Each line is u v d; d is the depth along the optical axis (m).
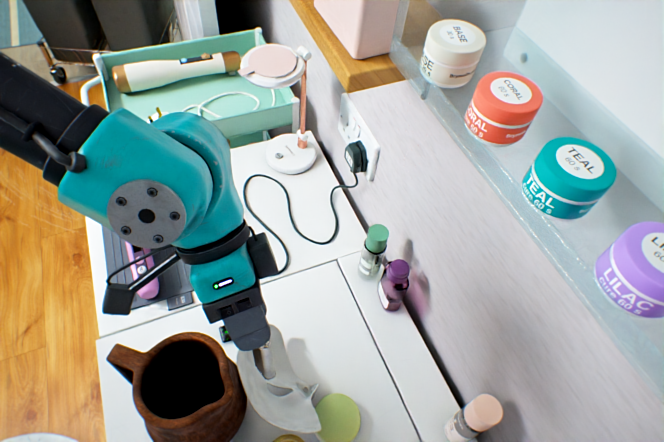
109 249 0.798
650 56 0.300
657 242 0.227
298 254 0.817
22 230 1.696
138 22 1.919
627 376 0.394
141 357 0.525
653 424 0.385
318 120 1.004
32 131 0.280
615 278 0.231
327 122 0.950
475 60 0.326
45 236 1.686
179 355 0.580
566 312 0.442
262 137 1.390
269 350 0.484
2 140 0.291
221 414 0.518
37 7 1.877
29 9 1.892
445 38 0.323
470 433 0.584
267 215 0.865
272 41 1.192
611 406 0.421
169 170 0.308
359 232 0.853
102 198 0.298
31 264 1.616
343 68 0.435
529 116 0.285
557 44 0.364
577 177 0.250
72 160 0.280
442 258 0.641
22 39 2.371
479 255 0.553
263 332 0.458
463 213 0.560
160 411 0.611
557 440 0.511
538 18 0.374
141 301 0.744
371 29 0.416
